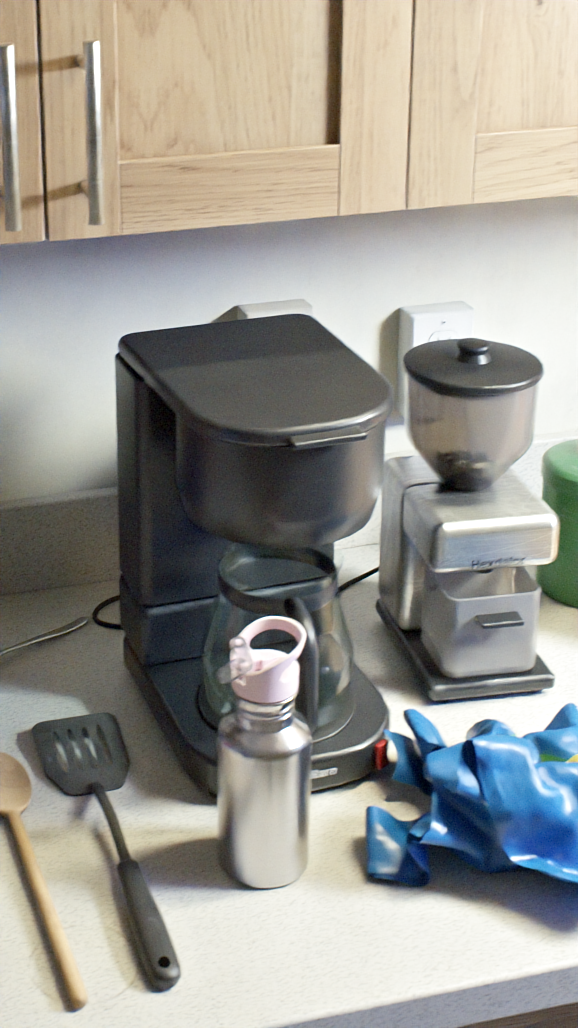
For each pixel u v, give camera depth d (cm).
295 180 123.0
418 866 117.9
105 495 159.9
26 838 121.6
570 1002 110.4
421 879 117.5
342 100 121.8
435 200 126.3
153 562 136.0
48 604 158.8
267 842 115.7
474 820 117.6
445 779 119.4
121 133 119.1
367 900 115.8
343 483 119.1
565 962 109.4
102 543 161.5
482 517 136.3
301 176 123.0
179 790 129.0
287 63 120.5
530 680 140.0
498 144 126.2
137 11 116.5
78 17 114.9
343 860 120.2
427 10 121.1
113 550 162.0
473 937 111.9
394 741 128.6
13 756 134.0
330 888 117.2
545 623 153.0
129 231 121.0
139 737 136.3
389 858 118.0
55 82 116.0
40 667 147.5
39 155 117.4
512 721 137.3
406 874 117.2
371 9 120.0
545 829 114.2
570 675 144.1
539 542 136.6
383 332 163.9
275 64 120.3
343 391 122.6
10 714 140.1
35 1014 105.8
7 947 112.0
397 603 147.1
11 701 142.1
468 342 138.8
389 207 125.6
